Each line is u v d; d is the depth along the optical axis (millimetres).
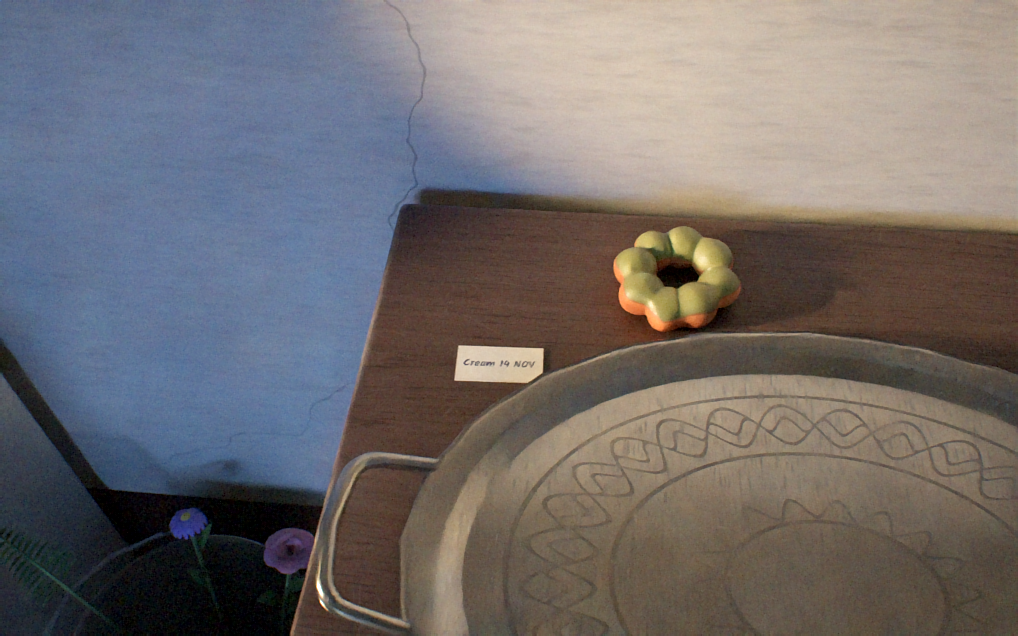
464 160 760
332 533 526
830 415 612
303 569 1381
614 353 628
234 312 952
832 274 697
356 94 720
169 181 815
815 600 531
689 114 702
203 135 770
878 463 588
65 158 807
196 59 711
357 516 577
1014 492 572
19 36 711
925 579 537
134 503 1322
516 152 748
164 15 683
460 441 585
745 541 555
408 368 650
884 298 681
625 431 607
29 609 1114
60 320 995
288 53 698
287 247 866
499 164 759
